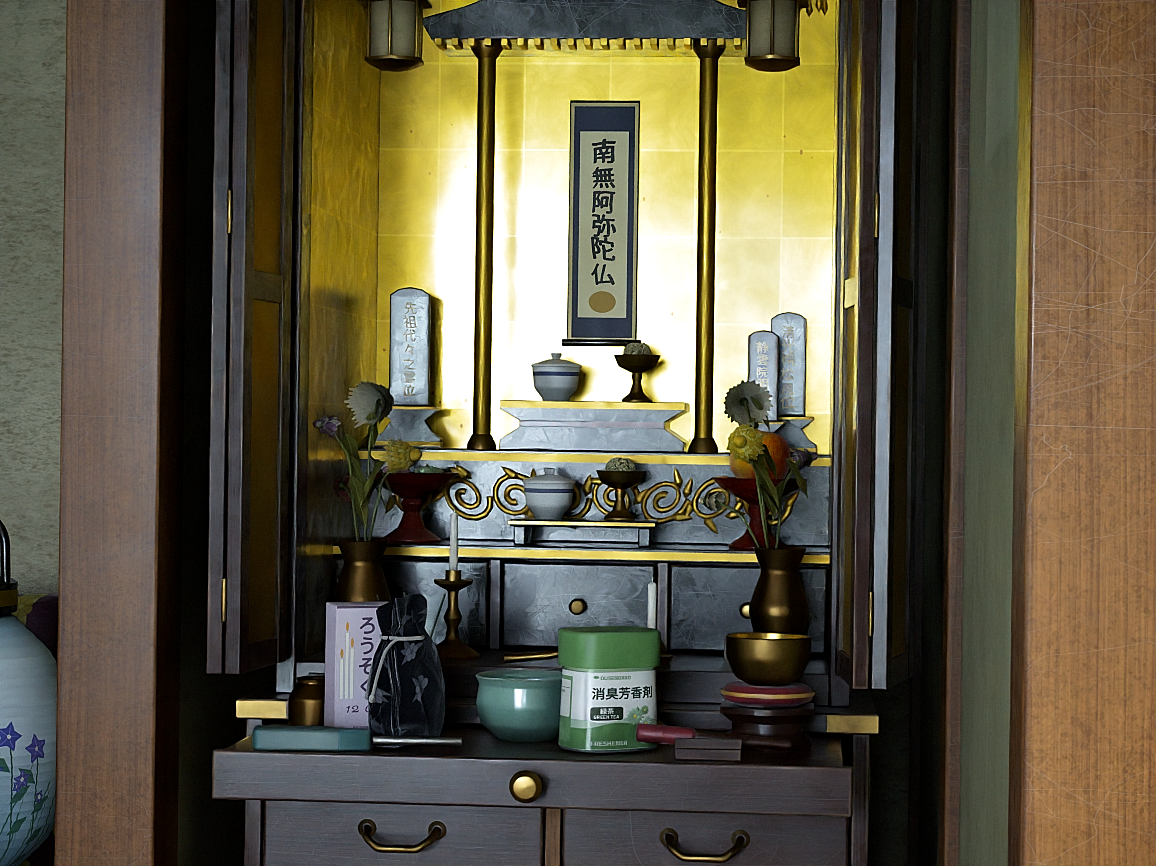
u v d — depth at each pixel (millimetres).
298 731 2653
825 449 3428
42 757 3246
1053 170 1753
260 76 2841
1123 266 1748
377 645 2782
